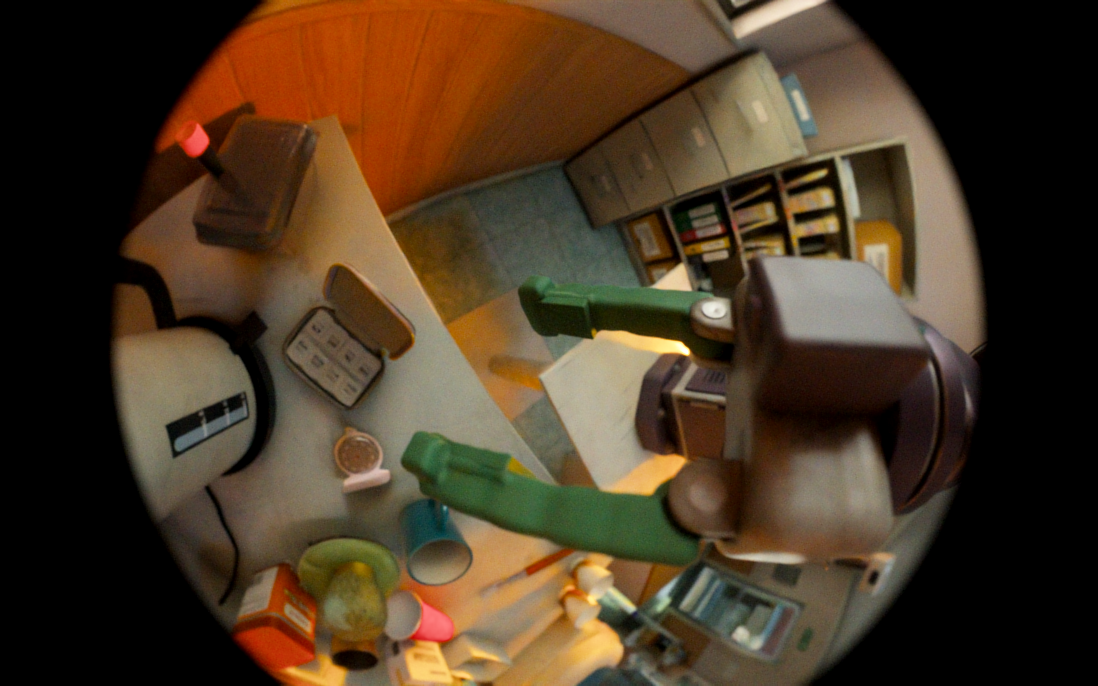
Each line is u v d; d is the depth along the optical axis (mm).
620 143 1185
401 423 290
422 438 80
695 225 1420
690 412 412
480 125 656
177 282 123
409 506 278
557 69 509
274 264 201
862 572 1284
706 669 1669
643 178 1229
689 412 414
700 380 418
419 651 219
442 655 257
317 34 140
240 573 127
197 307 143
